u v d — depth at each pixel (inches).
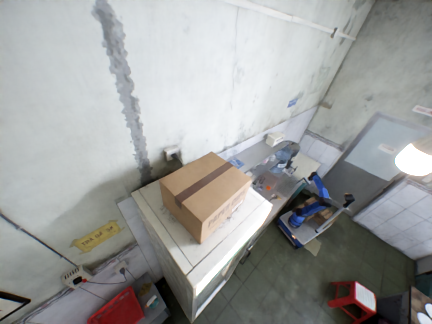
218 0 27.44
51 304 38.96
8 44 15.88
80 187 28.50
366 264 103.99
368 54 87.96
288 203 126.45
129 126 28.59
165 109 31.75
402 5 74.48
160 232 29.56
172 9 23.62
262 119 63.99
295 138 119.47
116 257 47.11
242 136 60.12
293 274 93.92
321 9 50.56
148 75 26.24
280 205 88.27
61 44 18.19
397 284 97.37
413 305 64.32
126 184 35.11
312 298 86.49
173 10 23.77
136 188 37.75
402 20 76.06
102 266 44.54
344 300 77.99
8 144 19.57
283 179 104.56
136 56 23.70
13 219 24.14
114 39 21.01
